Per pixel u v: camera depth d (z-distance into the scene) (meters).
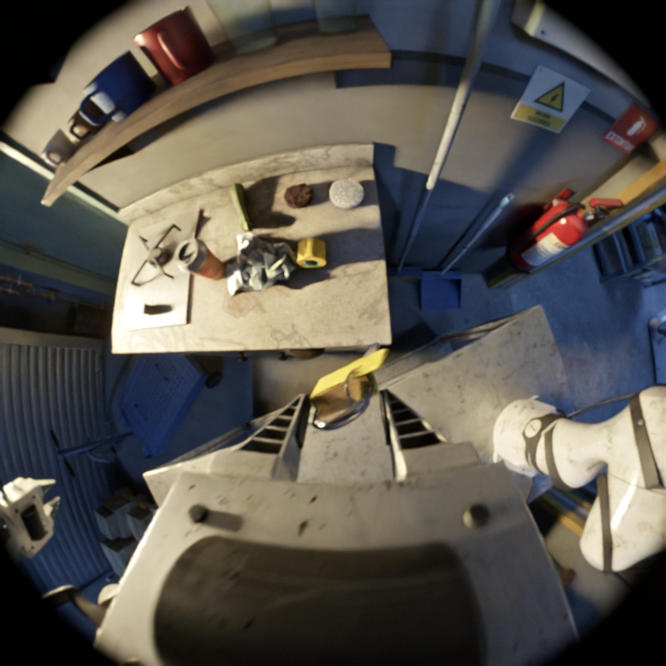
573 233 0.475
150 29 0.071
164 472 0.524
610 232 0.465
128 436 1.264
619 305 1.152
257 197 0.538
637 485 0.099
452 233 0.876
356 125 0.399
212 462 0.077
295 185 0.508
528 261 0.727
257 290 0.505
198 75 0.159
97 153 0.176
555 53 0.112
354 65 0.149
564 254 0.725
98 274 1.144
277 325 0.499
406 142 0.442
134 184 0.453
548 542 0.549
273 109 0.343
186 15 0.079
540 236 0.601
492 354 0.466
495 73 0.211
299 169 0.523
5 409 0.600
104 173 0.367
